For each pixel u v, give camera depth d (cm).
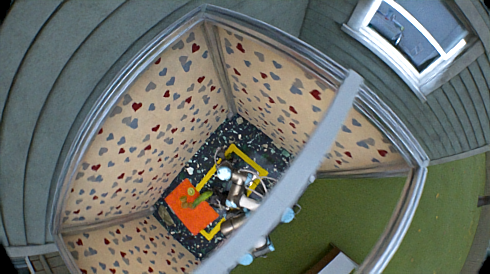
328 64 27.7
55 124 19.5
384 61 91.6
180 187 102.0
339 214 153.5
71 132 26.5
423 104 83.6
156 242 72.7
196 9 35.0
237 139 111.2
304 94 44.7
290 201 19.4
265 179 102.9
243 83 68.0
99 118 28.5
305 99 46.3
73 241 23.7
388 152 32.9
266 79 52.6
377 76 114.1
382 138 31.8
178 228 93.5
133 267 41.8
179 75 50.5
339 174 63.1
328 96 37.5
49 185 19.3
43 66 10.1
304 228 151.9
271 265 139.5
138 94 39.8
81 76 22.6
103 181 42.3
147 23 30.8
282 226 154.2
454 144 60.6
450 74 39.8
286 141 92.6
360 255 131.4
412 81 81.0
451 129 60.4
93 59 23.5
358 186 161.6
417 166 21.7
